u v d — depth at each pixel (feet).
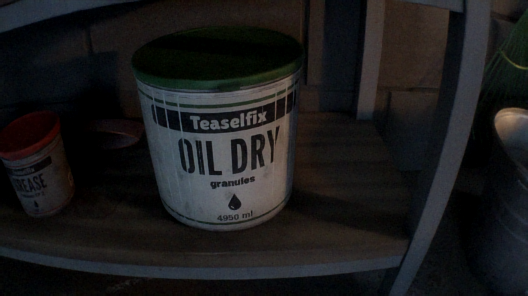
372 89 2.129
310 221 1.527
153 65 1.252
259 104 1.201
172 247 1.410
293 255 1.405
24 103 2.249
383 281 1.693
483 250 1.649
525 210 1.285
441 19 1.993
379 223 1.497
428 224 1.343
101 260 1.420
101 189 1.704
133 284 1.843
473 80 0.998
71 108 2.280
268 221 1.533
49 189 1.459
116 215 1.555
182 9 1.970
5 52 1.992
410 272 1.519
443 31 2.039
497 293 1.592
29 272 1.807
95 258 1.414
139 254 1.391
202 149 1.252
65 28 1.966
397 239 1.412
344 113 2.307
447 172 1.199
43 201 1.459
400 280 1.548
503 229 1.459
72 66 2.115
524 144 1.803
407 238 1.411
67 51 2.054
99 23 1.976
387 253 1.433
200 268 1.447
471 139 2.505
